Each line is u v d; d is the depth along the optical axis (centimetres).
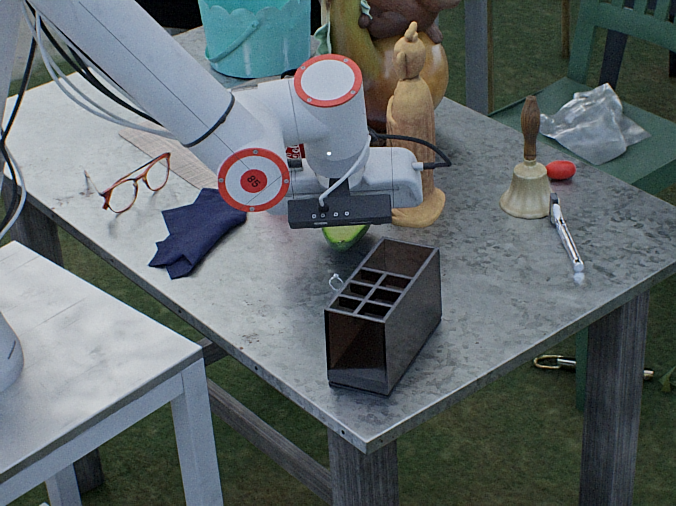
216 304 181.7
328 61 171.3
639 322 200.0
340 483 177.4
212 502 187.5
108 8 149.6
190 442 181.0
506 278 183.3
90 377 171.8
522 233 192.1
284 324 177.4
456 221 195.4
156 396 173.0
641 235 190.2
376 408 162.8
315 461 241.1
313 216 177.0
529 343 171.6
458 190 202.3
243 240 194.1
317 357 171.4
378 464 174.2
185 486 187.1
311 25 285.7
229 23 230.0
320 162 176.6
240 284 185.2
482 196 200.6
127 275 191.3
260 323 177.8
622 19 284.1
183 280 186.7
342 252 190.4
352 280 165.7
